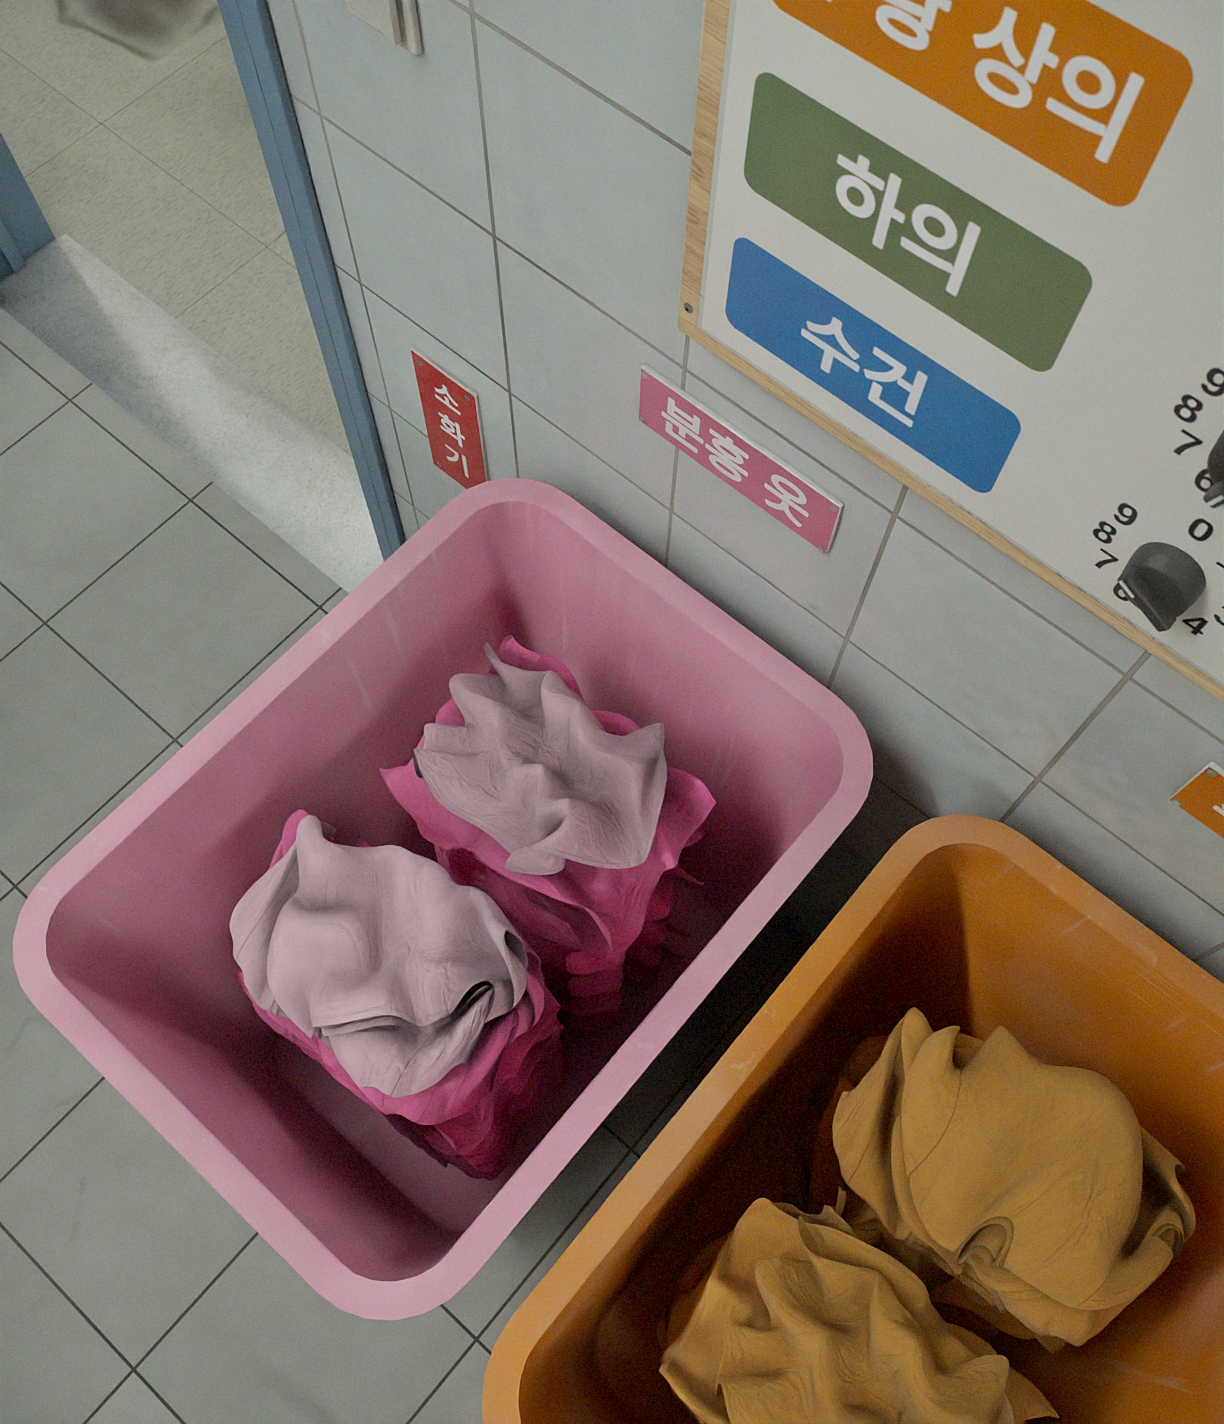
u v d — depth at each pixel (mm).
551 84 860
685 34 747
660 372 1024
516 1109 1404
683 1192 1272
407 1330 1624
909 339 751
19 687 1967
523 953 1077
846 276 749
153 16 2554
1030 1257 997
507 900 1304
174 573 2053
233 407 2178
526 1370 950
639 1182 984
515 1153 1557
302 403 2190
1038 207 623
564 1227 1676
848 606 1088
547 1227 1676
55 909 1060
